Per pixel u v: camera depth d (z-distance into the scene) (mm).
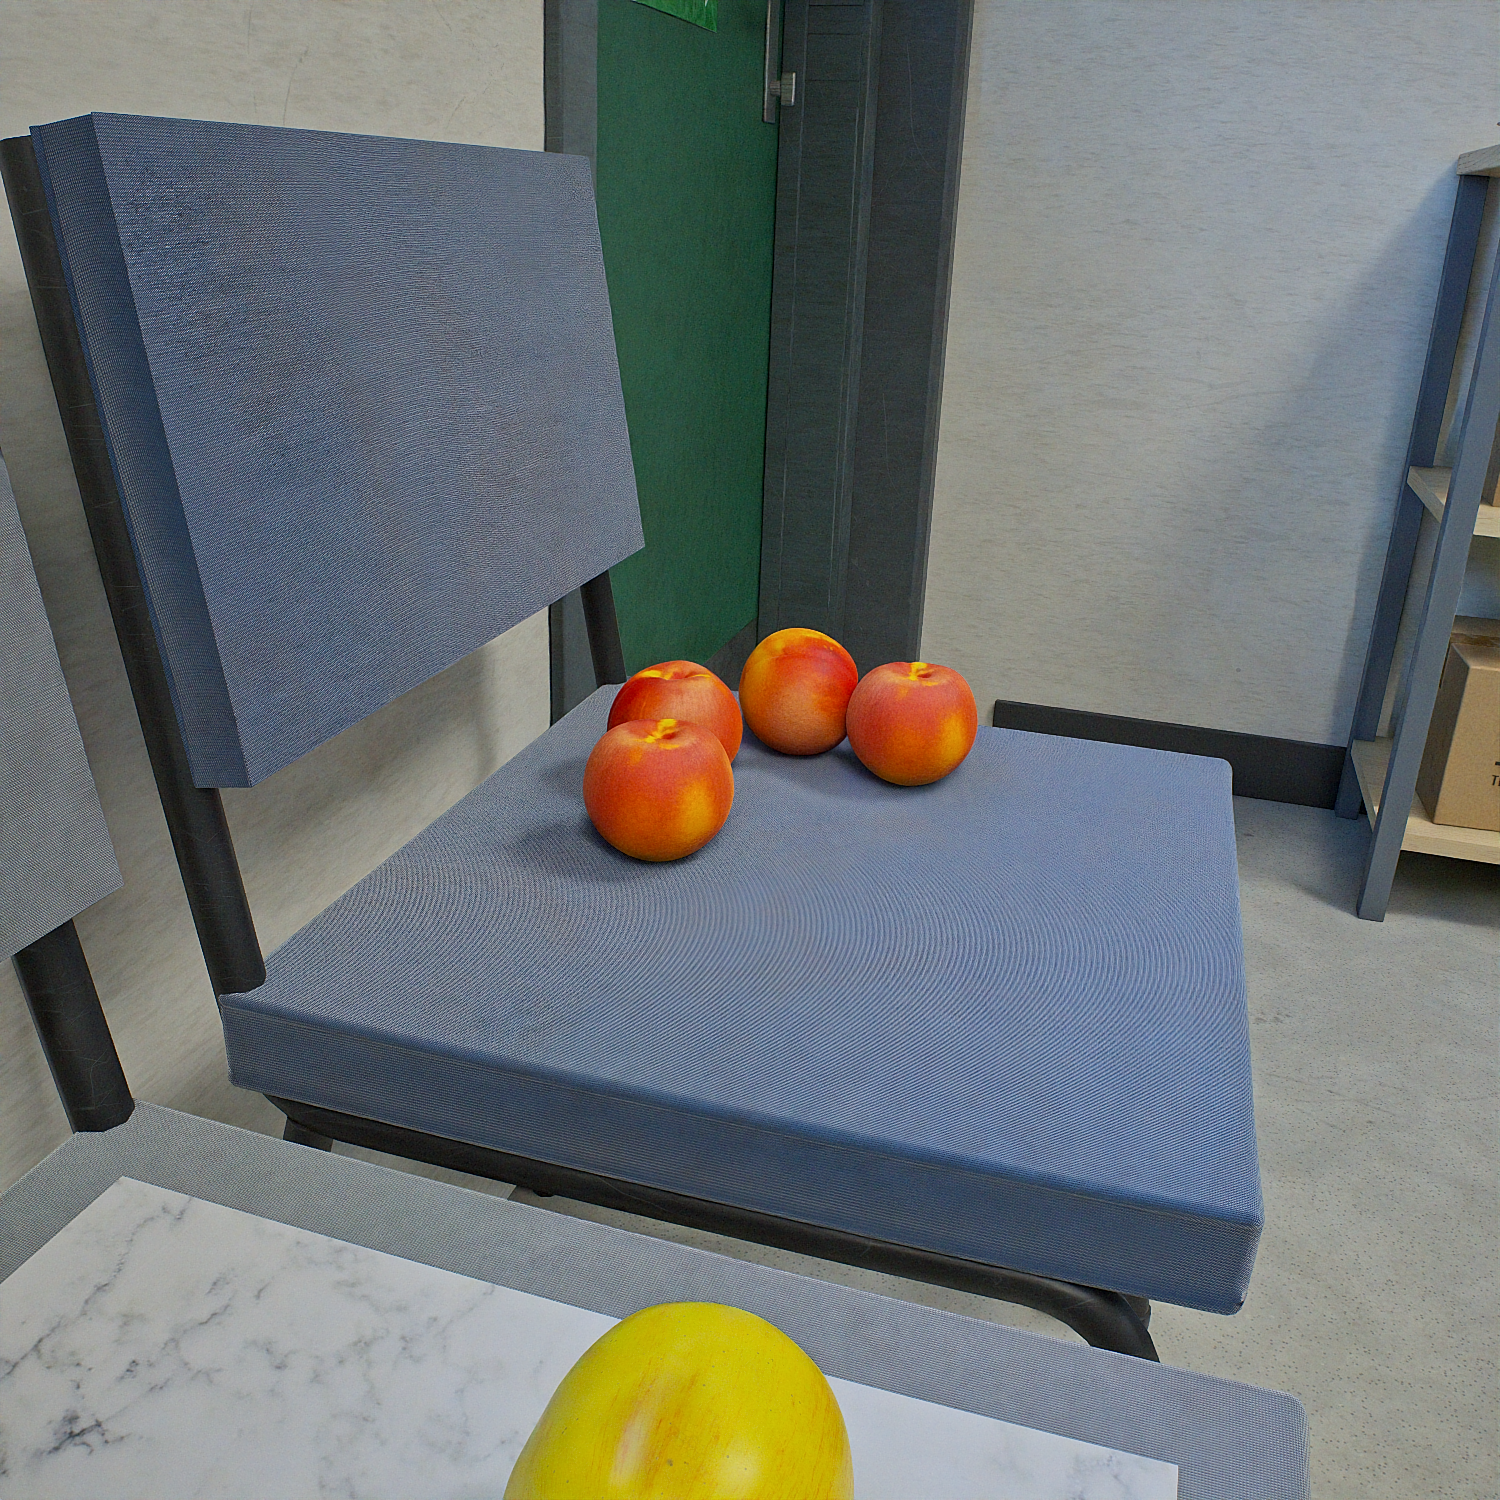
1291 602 1880
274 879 745
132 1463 341
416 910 621
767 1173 497
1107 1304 486
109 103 548
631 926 616
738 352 1706
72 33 523
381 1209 438
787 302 1799
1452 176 1647
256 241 518
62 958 448
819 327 1810
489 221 693
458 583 661
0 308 512
